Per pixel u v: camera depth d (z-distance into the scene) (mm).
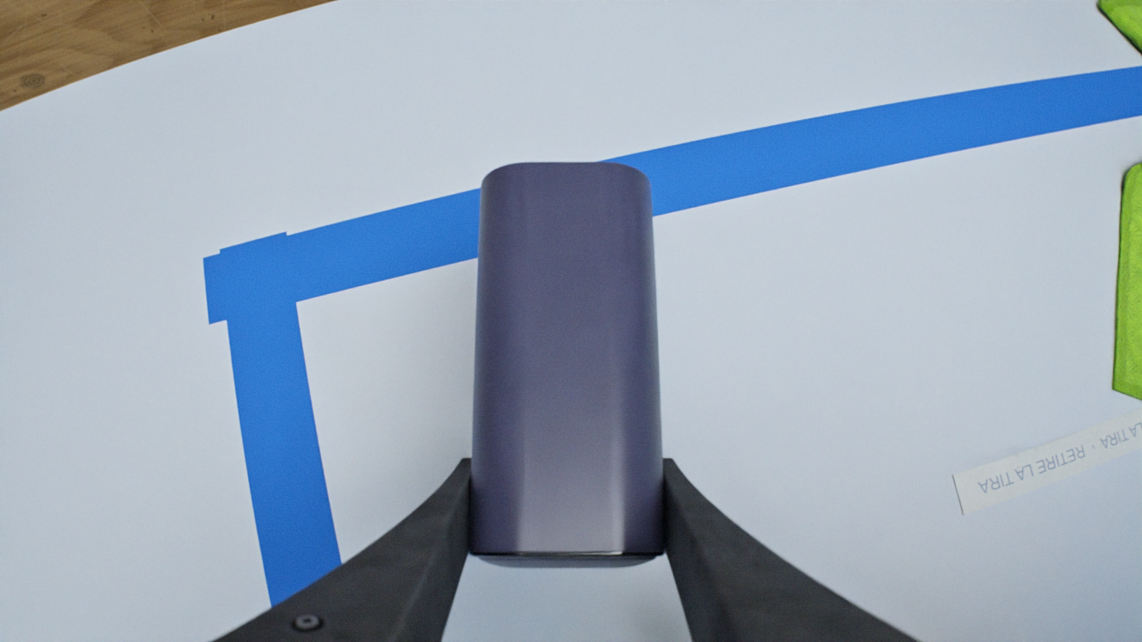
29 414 237
